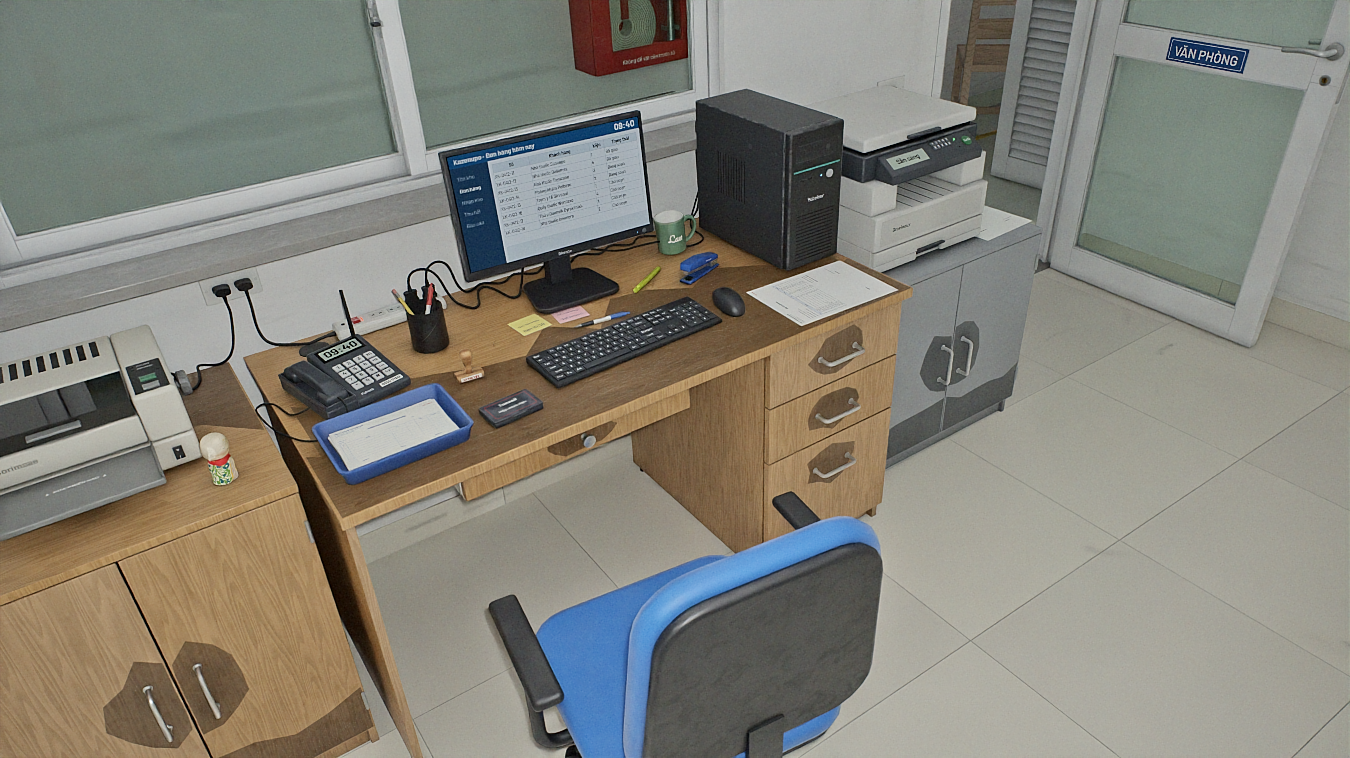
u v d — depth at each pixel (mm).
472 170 2037
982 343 2787
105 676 1629
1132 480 2748
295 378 1908
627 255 2460
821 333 2106
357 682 1958
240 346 2132
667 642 1133
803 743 1558
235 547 1664
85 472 1616
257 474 1709
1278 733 2016
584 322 2133
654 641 1149
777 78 2692
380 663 1920
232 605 1711
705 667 1198
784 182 2200
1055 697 2114
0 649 1506
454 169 2016
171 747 1766
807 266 2354
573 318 2169
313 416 1865
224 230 2028
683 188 2666
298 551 1741
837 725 2073
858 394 2320
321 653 1872
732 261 2399
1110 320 3556
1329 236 3237
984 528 2598
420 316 2009
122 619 1601
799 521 1665
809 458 2317
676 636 1131
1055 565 2465
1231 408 3035
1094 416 3029
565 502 2773
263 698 1839
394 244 2239
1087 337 3456
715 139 2372
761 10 2560
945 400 2805
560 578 2503
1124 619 2299
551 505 2764
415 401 1864
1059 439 2932
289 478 1694
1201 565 2445
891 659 2223
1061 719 2064
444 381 1957
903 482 2784
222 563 1663
